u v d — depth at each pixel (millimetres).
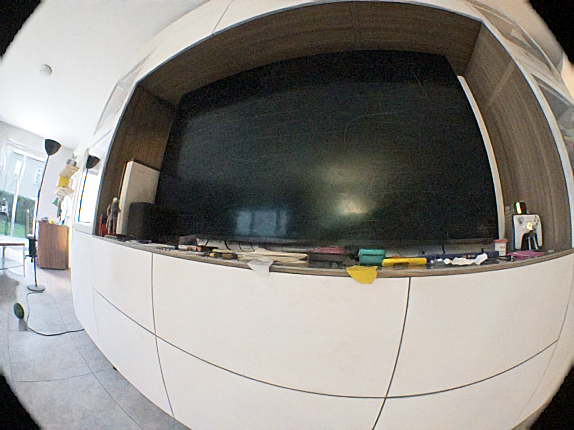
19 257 1172
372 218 566
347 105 642
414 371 239
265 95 768
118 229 728
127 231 702
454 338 226
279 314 340
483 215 435
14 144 1101
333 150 636
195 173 822
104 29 741
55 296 992
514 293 186
